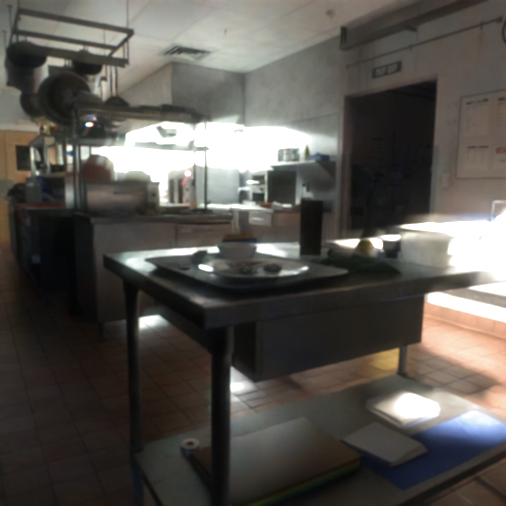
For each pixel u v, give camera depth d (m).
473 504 1.652
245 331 0.988
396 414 1.720
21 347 3.223
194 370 2.866
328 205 5.161
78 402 2.412
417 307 1.212
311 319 1.026
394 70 4.317
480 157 3.627
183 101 6.234
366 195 6.309
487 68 3.539
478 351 3.259
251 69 6.441
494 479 1.795
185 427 2.178
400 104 6.722
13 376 2.730
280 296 0.903
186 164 6.870
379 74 4.478
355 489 1.332
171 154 9.286
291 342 1.005
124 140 3.623
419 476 1.393
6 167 8.615
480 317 3.719
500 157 3.486
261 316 0.881
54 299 4.613
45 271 4.205
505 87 3.428
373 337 1.139
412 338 1.219
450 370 2.907
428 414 1.759
